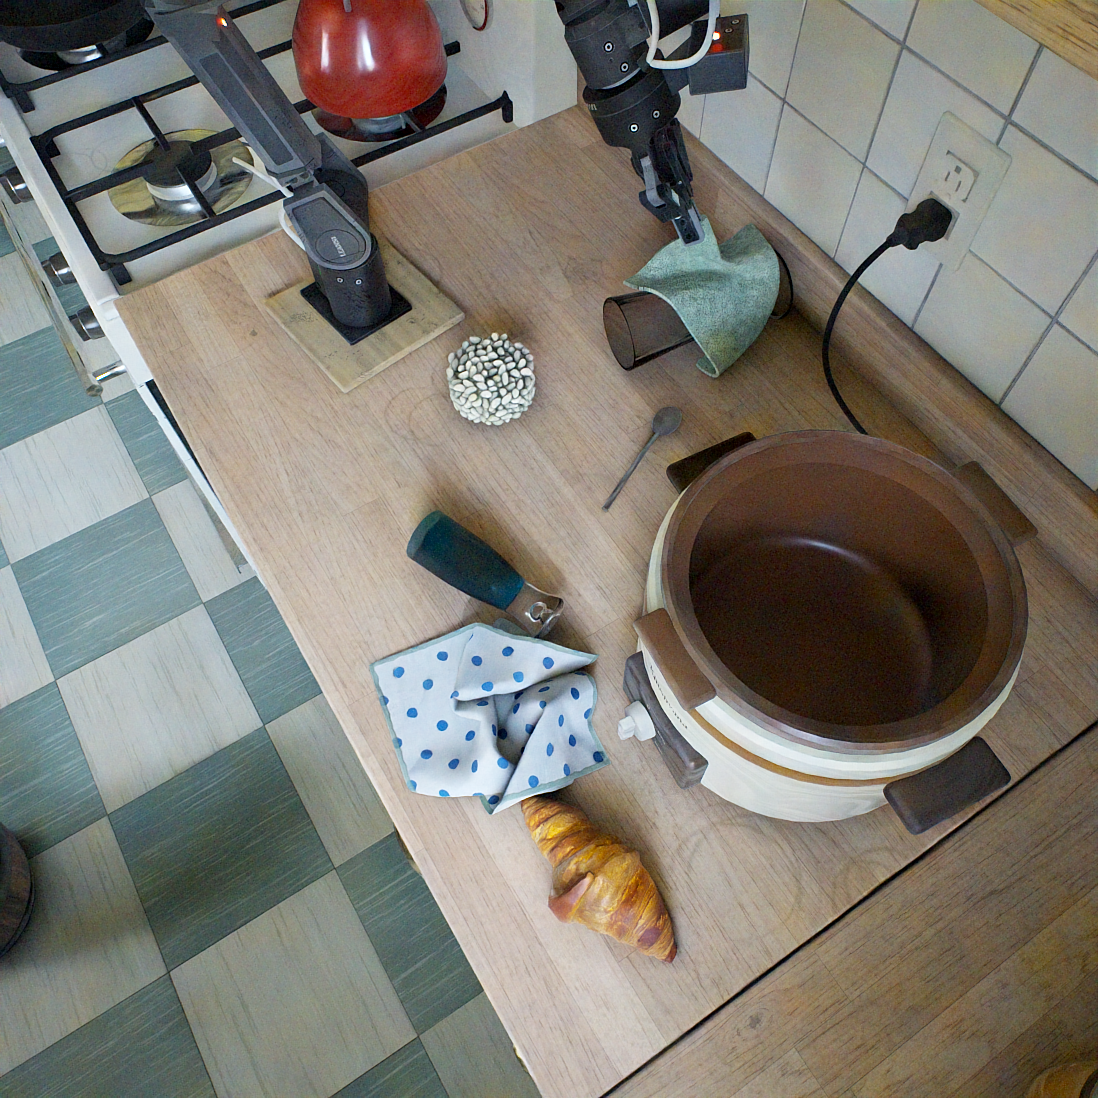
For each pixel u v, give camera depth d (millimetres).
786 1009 655
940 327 833
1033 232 701
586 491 875
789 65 836
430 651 794
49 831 1625
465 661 761
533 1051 645
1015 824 715
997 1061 636
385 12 1072
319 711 1726
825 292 923
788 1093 629
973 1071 634
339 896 1561
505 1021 654
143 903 1562
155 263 1080
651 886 664
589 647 795
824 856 706
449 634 800
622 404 926
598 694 774
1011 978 662
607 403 927
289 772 1669
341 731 1705
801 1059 639
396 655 793
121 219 1118
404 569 837
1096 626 796
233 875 1582
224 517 1401
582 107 1156
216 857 1597
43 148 1138
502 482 882
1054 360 742
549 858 682
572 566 835
